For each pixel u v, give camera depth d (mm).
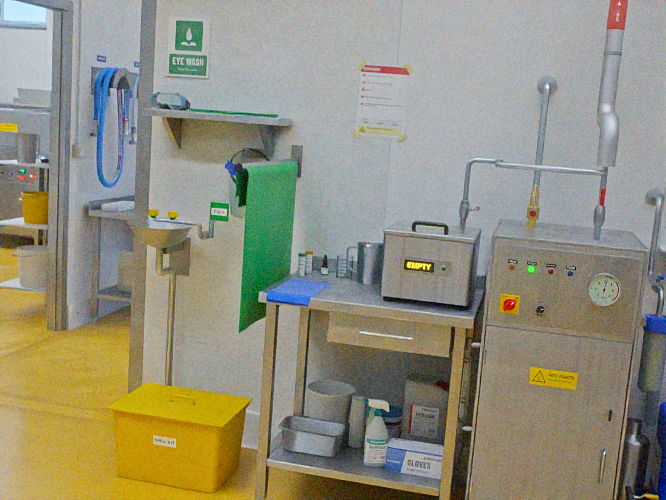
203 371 3955
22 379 4636
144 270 3953
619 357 2881
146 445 3454
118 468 3510
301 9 3613
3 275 7241
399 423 3522
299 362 3701
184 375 3981
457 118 3520
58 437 3883
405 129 3577
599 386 2910
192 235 3875
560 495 2994
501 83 3459
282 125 3554
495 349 2978
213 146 3792
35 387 4524
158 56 3796
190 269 3900
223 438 3418
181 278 3917
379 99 3585
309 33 3619
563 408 2950
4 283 5950
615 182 3406
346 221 3693
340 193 3682
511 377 2978
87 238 5847
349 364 3779
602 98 3237
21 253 5850
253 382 3902
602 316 2872
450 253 3050
